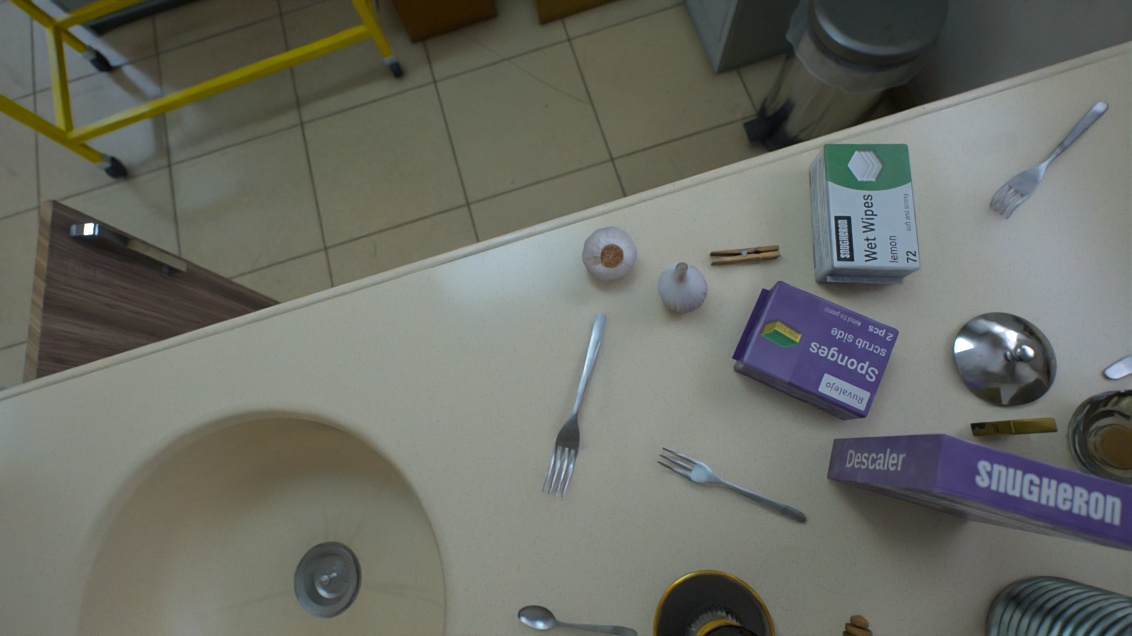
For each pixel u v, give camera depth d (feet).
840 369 1.614
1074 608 1.341
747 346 1.680
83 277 2.448
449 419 1.835
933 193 1.868
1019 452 1.652
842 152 1.759
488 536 1.734
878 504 1.653
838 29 3.648
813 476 1.688
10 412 1.989
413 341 1.913
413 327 1.925
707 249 1.895
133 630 2.011
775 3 4.600
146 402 1.950
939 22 3.598
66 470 1.916
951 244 1.821
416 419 1.845
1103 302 1.733
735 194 1.934
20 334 5.337
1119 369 1.670
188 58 5.964
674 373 1.803
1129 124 1.863
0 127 5.973
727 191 1.939
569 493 1.743
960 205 1.850
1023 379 1.647
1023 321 1.712
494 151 5.340
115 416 1.948
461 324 1.911
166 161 5.666
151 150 5.716
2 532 1.884
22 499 1.906
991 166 1.872
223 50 5.946
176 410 1.932
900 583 1.597
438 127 5.463
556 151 5.277
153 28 6.111
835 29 3.654
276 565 2.282
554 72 5.492
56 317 2.293
